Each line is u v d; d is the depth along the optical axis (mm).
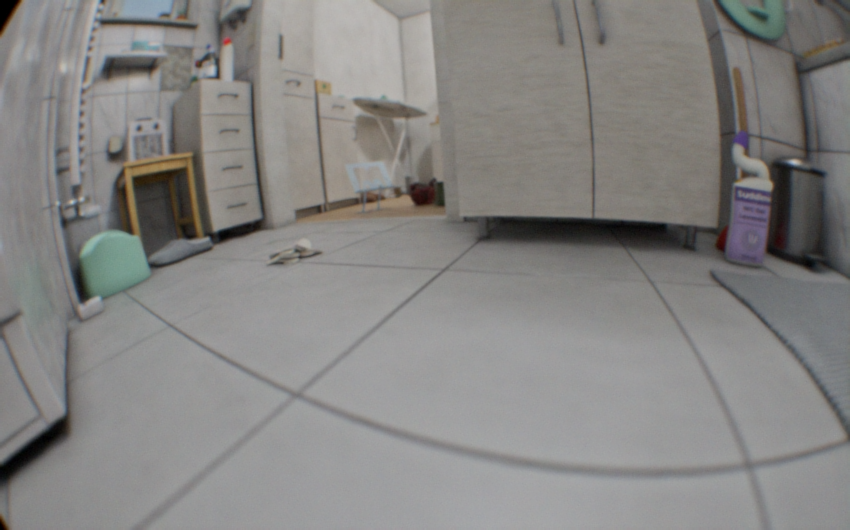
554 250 570
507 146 568
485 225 693
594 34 413
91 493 68
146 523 76
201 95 895
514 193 596
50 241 296
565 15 418
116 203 846
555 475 134
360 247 728
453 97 571
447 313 345
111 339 289
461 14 492
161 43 802
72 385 164
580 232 721
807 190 293
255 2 973
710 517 75
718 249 505
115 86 660
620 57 412
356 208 1936
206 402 195
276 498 123
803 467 59
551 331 284
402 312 356
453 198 961
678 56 356
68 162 542
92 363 218
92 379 187
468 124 581
